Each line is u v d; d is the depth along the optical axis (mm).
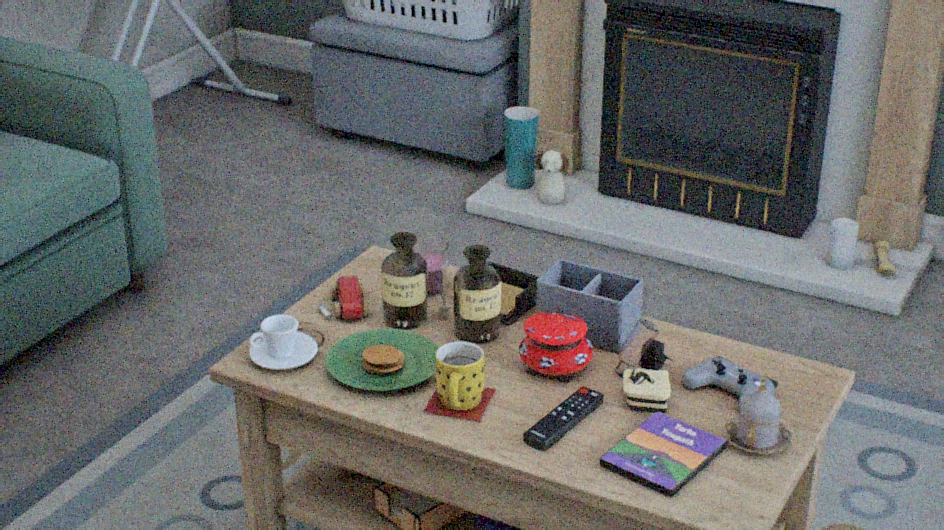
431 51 4182
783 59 3616
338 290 2662
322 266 3794
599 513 2238
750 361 2512
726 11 3659
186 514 2848
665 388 2361
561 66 4068
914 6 3509
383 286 2588
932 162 3741
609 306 2499
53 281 3300
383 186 4241
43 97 3428
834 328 3510
